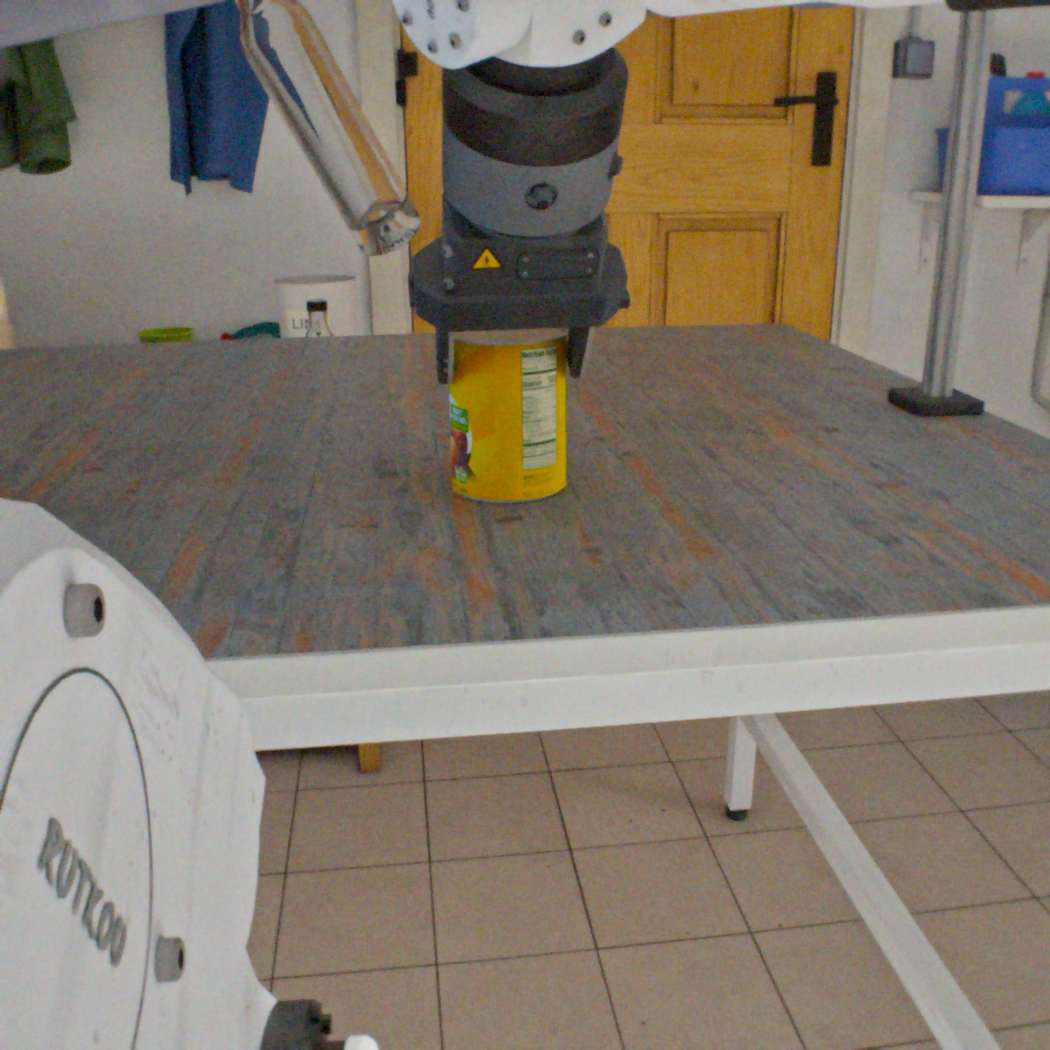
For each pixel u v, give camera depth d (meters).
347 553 0.570
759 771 1.656
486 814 1.557
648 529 0.601
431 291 0.557
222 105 1.662
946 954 1.261
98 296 1.857
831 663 0.503
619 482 0.687
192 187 1.814
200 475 0.713
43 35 0.070
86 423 0.859
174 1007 0.130
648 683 0.494
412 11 0.422
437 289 0.558
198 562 0.559
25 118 1.638
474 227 0.530
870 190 1.949
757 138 1.907
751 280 2.002
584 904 1.365
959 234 0.826
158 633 0.132
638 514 0.626
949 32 1.881
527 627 0.478
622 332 1.261
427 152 1.844
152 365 1.099
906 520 0.611
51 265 1.828
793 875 1.413
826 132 1.912
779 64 1.879
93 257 1.833
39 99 1.588
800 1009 1.185
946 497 0.651
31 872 0.087
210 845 0.155
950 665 0.512
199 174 1.756
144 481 0.701
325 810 1.569
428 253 0.574
